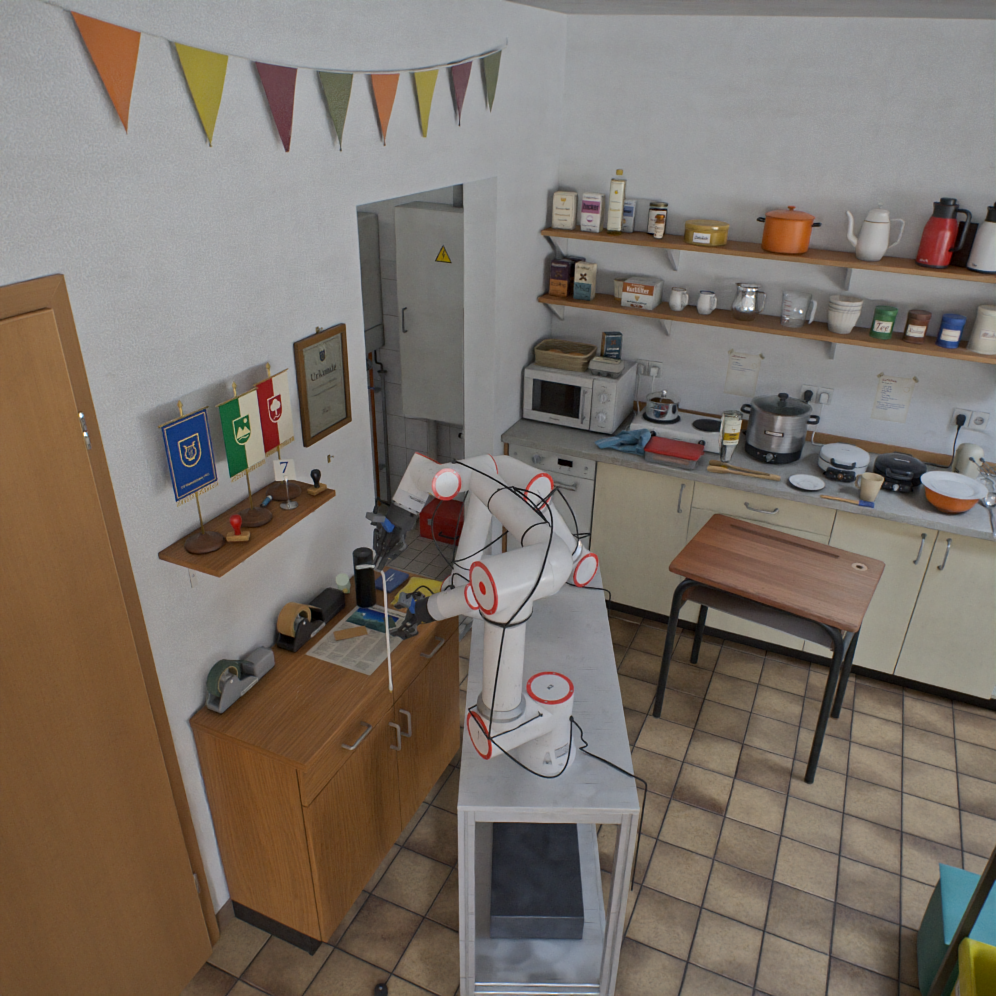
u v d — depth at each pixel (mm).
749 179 3488
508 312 3591
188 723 2174
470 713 1890
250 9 1847
